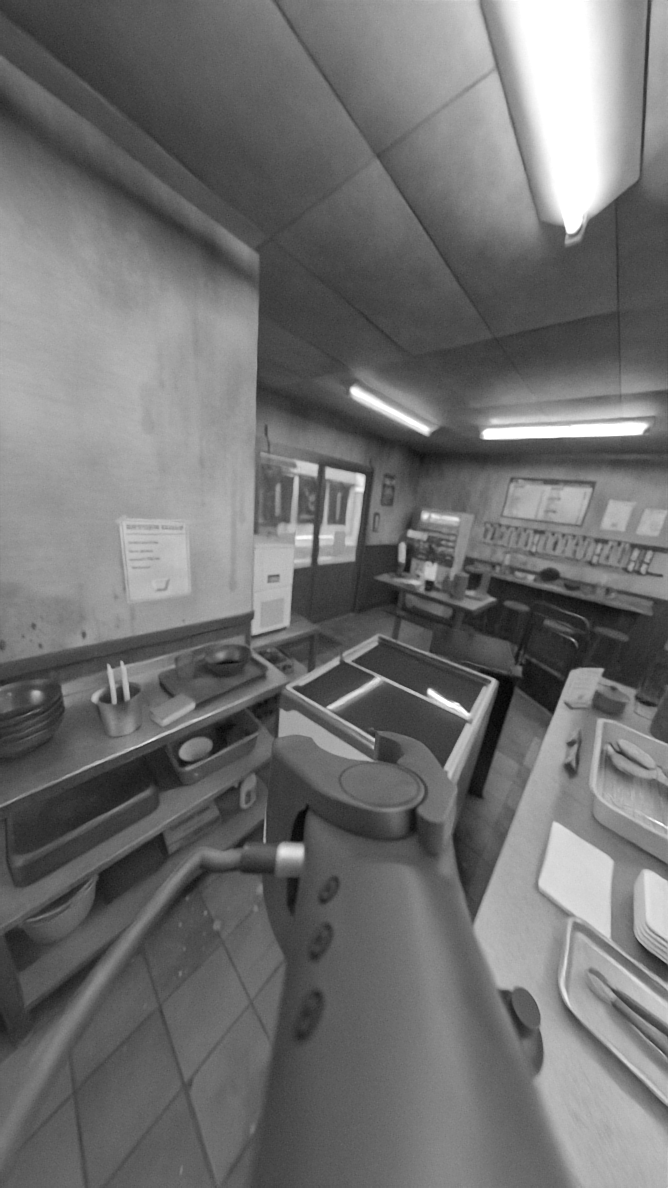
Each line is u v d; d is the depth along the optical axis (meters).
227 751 1.195
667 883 0.538
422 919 0.086
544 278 1.027
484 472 4.041
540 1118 0.057
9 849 0.817
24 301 0.739
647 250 0.878
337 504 3.814
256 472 2.731
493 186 0.761
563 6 0.456
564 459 3.458
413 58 0.561
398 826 0.120
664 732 0.987
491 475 3.989
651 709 1.179
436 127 0.658
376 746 0.226
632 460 3.093
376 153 0.722
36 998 0.846
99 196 0.780
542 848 0.627
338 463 3.407
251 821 1.360
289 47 0.568
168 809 1.044
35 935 0.913
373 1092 0.054
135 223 0.839
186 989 0.990
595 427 2.319
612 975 0.459
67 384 0.828
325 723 0.982
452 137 0.672
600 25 0.480
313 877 0.109
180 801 1.075
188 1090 0.829
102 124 0.735
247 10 0.530
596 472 3.291
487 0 0.481
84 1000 0.084
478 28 0.517
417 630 4.118
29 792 0.702
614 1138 0.336
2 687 0.811
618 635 3.114
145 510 1.040
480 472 4.074
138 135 0.749
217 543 1.257
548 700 2.681
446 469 4.373
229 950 1.085
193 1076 0.849
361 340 1.577
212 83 0.633
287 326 1.534
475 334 1.396
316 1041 0.065
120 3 0.541
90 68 0.635
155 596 1.133
